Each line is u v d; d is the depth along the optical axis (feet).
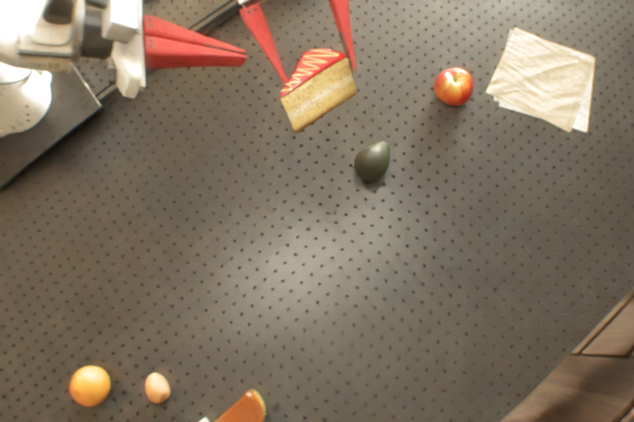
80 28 1.275
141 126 3.123
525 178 2.910
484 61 3.144
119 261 2.880
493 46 3.174
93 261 2.888
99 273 2.865
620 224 2.804
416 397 2.599
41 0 1.117
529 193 2.883
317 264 2.824
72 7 1.140
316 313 2.748
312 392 2.631
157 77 3.221
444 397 2.591
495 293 2.731
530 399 4.019
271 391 2.642
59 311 2.811
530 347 2.639
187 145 3.067
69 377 2.701
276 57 1.788
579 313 2.675
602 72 3.093
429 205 2.890
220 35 3.289
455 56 3.162
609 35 3.174
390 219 2.877
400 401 2.597
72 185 3.033
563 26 3.204
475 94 3.078
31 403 2.666
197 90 3.175
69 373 2.725
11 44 1.171
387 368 2.649
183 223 2.927
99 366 2.713
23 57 1.220
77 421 2.630
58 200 3.009
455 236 2.832
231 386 2.657
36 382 2.699
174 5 3.387
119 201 2.986
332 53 1.873
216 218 2.926
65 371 2.711
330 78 1.864
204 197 2.966
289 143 3.037
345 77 1.901
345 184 2.948
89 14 1.307
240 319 2.757
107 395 2.666
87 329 2.775
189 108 3.140
